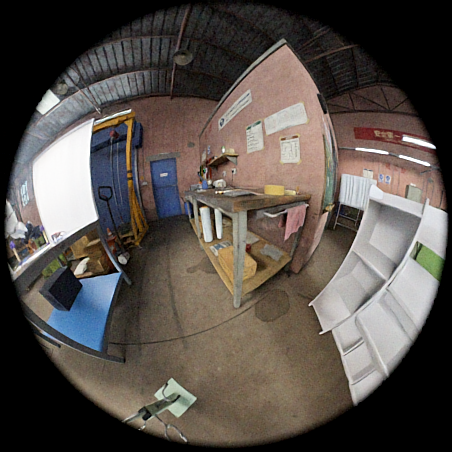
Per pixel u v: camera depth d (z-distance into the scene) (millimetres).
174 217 3118
